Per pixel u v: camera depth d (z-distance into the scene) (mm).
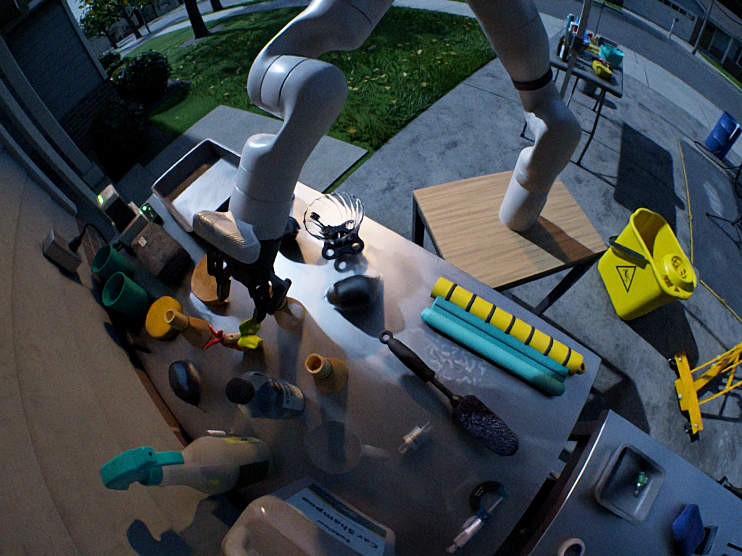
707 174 1769
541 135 429
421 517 375
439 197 742
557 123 396
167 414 464
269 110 249
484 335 476
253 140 266
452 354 494
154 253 587
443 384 472
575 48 823
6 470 81
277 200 301
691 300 1257
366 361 503
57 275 429
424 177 1849
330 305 557
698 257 1376
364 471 419
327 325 539
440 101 2285
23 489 86
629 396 1103
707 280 1286
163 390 501
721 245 1390
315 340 528
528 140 1979
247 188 283
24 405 162
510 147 1945
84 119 2437
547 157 463
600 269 1412
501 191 738
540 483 374
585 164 1836
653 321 1252
